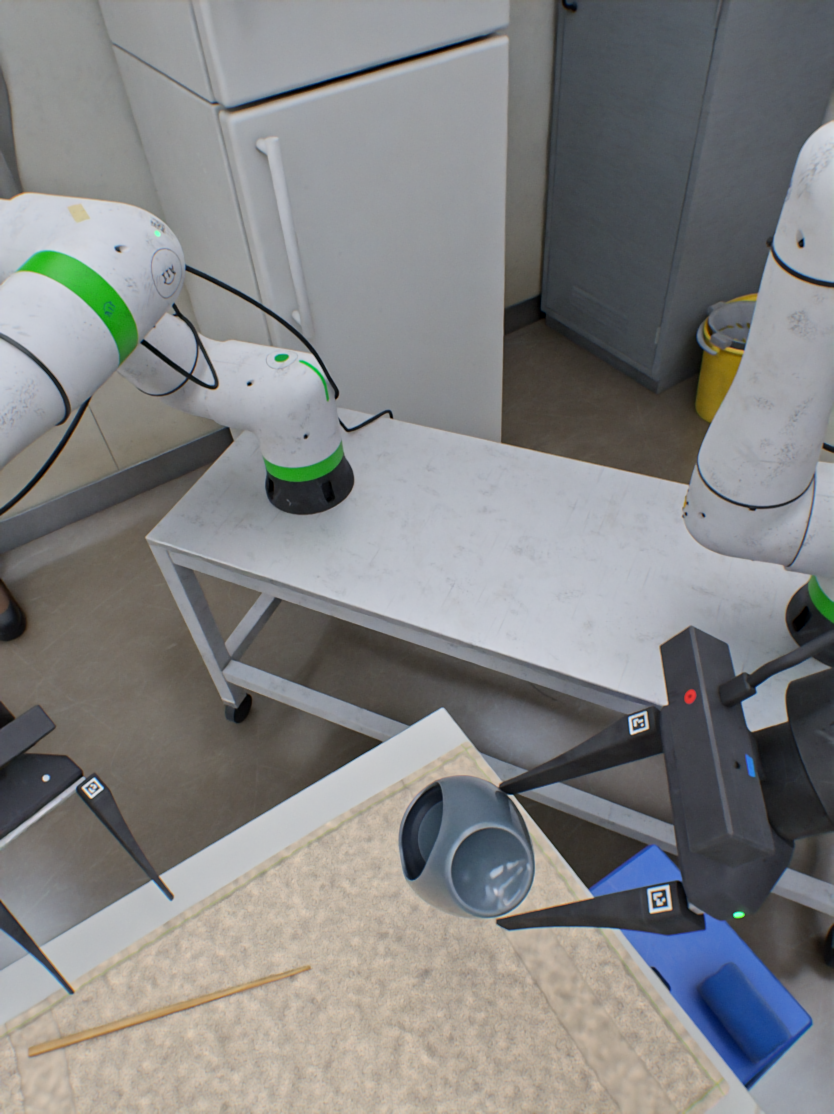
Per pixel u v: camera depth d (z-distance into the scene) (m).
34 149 1.614
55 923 1.446
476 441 1.371
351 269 1.457
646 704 0.997
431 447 1.371
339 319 1.512
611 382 2.429
